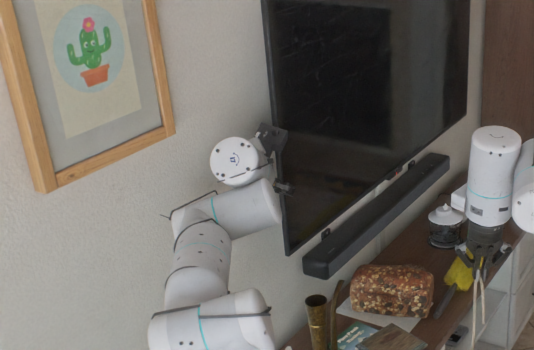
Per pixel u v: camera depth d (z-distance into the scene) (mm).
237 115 1756
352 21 1959
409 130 2423
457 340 2501
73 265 1403
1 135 1214
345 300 2256
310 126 1877
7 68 1183
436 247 2532
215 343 1124
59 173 1296
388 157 2322
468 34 2722
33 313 1343
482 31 3117
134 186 1503
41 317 1360
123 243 1508
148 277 1594
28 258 1309
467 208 1524
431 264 2440
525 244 2801
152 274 1603
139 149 1454
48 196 1321
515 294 2797
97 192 1420
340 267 2169
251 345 1135
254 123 1822
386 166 2322
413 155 2494
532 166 1383
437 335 2089
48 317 1375
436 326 2128
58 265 1371
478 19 3047
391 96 2255
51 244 1348
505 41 3073
